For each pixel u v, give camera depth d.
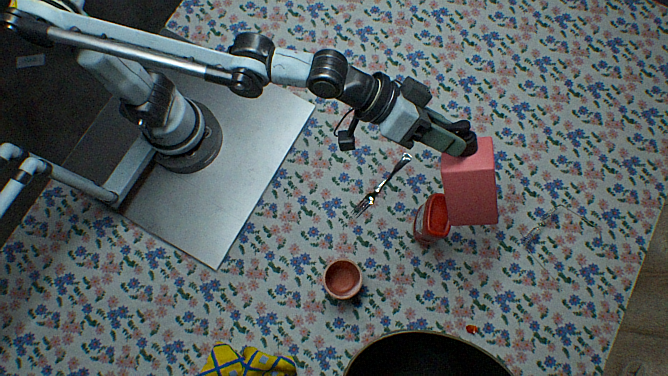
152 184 0.932
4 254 0.908
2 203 0.564
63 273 0.900
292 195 0.947
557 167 0.969
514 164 0.970
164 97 0.739
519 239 0.928
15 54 1.995
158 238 0.920
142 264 0.906
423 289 0.901
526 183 0.959
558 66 1.032
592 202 0.950
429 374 0.770
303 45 1.037
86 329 0.873
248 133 0.963
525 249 0.923
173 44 0.521
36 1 0.480
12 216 1.808
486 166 0.626
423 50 1.038
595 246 0.926
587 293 0.902
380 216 0.937
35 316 0.878
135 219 0.913
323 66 0.532
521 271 0.912
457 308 0.892
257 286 0.898
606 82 1.023
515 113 1.000
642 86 1.021
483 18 1.061
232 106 0.979
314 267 0.909
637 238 0.932
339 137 0.634
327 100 1.003
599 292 0.903
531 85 1.018
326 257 0.914
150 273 0.902
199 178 0.937
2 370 0.852
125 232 0.922
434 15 1.062
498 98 1.009
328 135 0.982
